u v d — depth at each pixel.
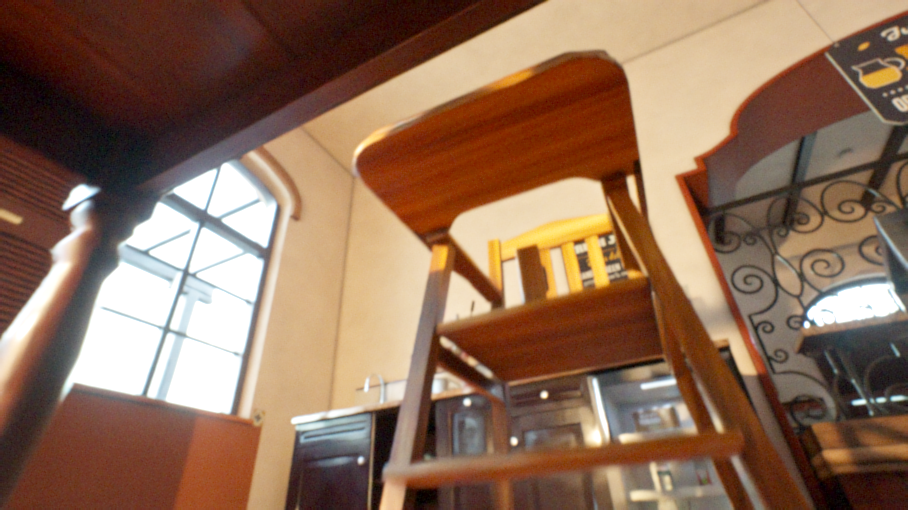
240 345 3.085
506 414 0.986
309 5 0.449
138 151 0.565
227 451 2.620
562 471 0.532
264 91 0.493
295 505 2.545
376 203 4.419
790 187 3.070
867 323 2.249
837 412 2.424
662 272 0.615
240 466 2.667
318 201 4.114
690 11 3.405
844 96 3.299
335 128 4.226
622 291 0.634
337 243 4.197
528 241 1.152
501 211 3.619
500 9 0.375
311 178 4.115
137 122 0.563
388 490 0.598
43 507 1.854
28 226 1.653
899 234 1.351
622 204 0.719
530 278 0.720
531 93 0.597
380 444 2.557
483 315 0.711
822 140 4.243
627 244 0.889
